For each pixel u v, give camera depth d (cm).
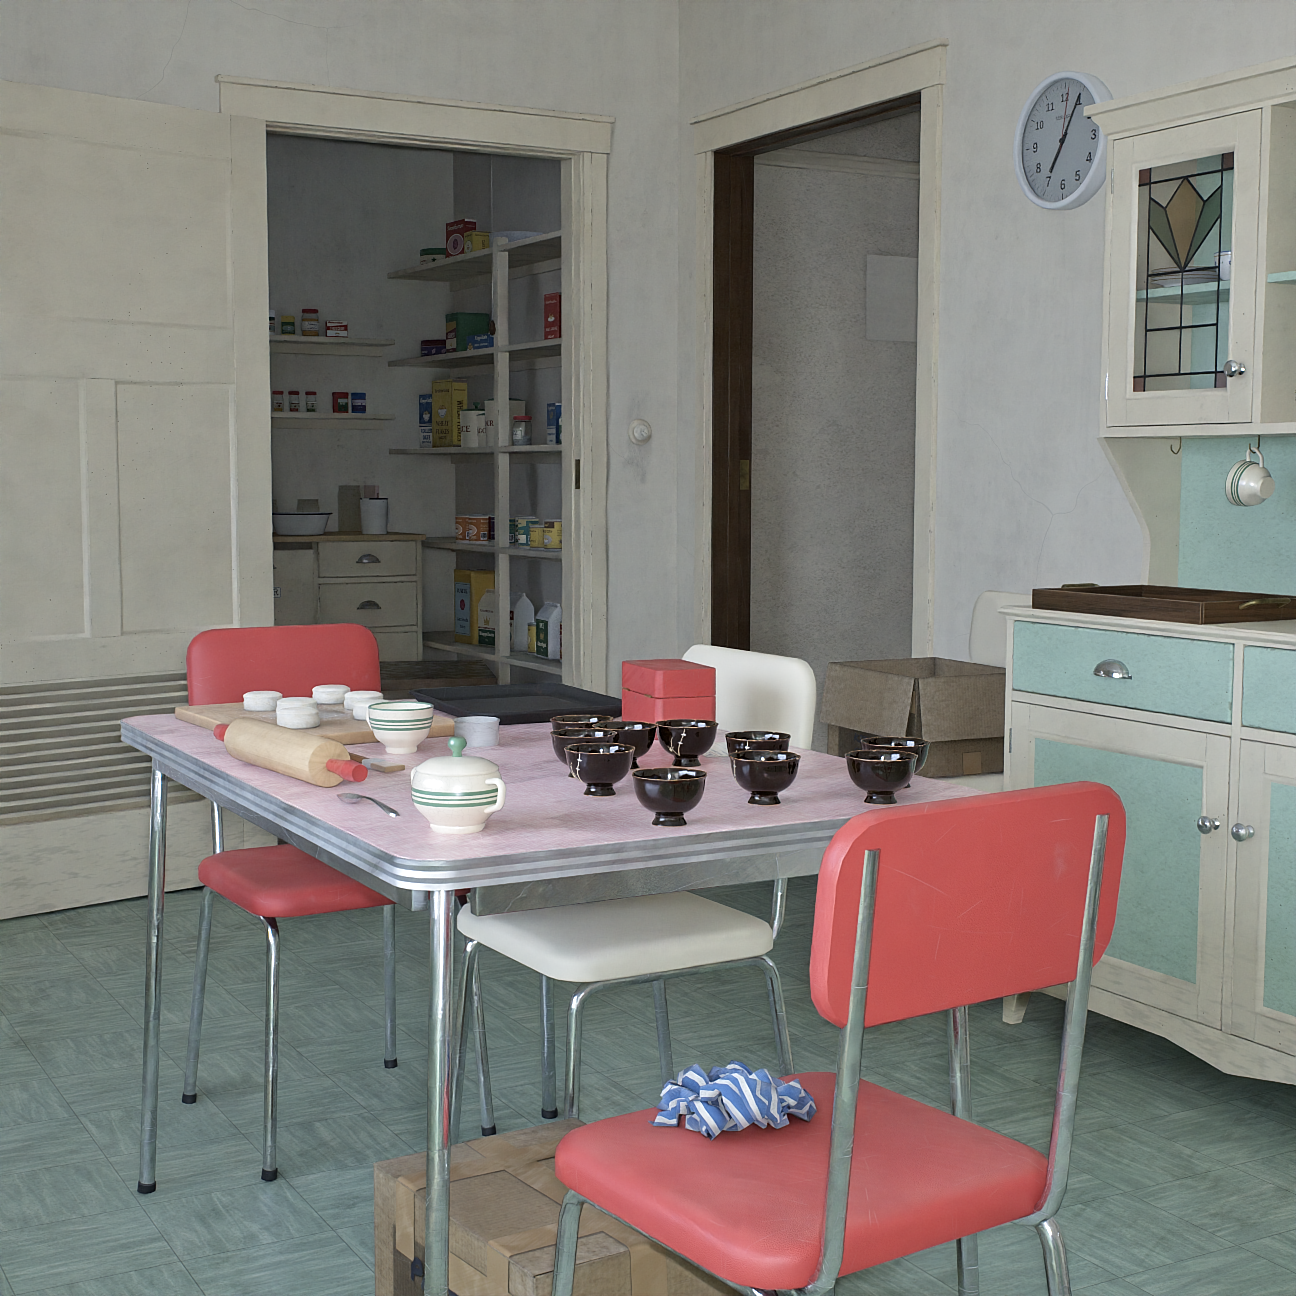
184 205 484.8
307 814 205.6
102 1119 323.2
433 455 780.2
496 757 245.9
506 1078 345.6
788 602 602.6
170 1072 348.5
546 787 222.6
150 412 482.4
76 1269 262.5
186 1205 285.5
